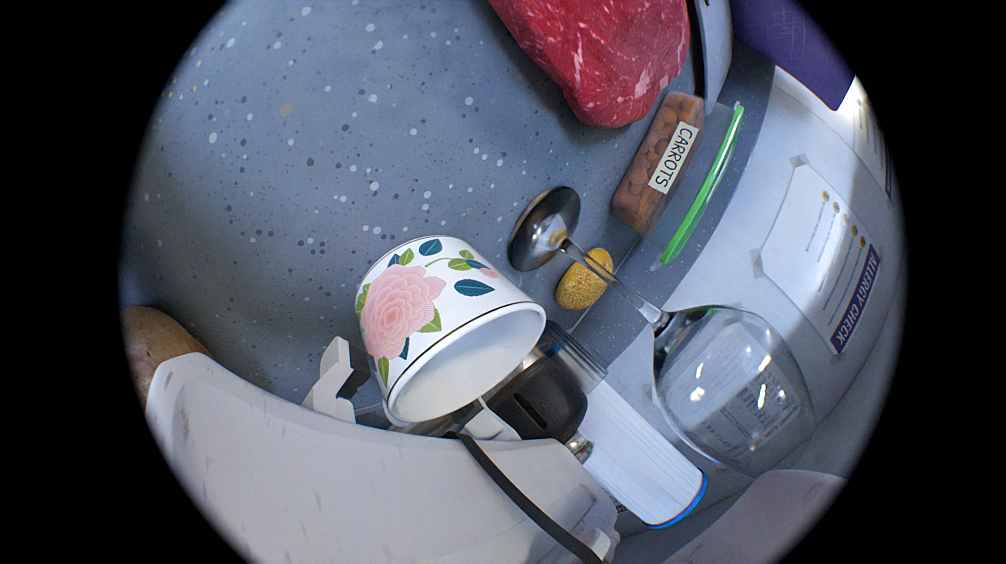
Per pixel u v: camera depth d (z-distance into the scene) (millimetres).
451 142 84
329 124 51
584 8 52
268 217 52
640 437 241
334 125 52
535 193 137
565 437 148
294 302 75
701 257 309
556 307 293
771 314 225
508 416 161
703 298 307
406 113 66
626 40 72
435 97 68
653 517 172
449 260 93
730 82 203
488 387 130
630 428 251
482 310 76
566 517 63
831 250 135
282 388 88
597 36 65
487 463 64
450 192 100
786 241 204
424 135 76
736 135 134
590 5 51
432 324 71
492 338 142
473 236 127
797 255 189
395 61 50
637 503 192
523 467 81
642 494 193
